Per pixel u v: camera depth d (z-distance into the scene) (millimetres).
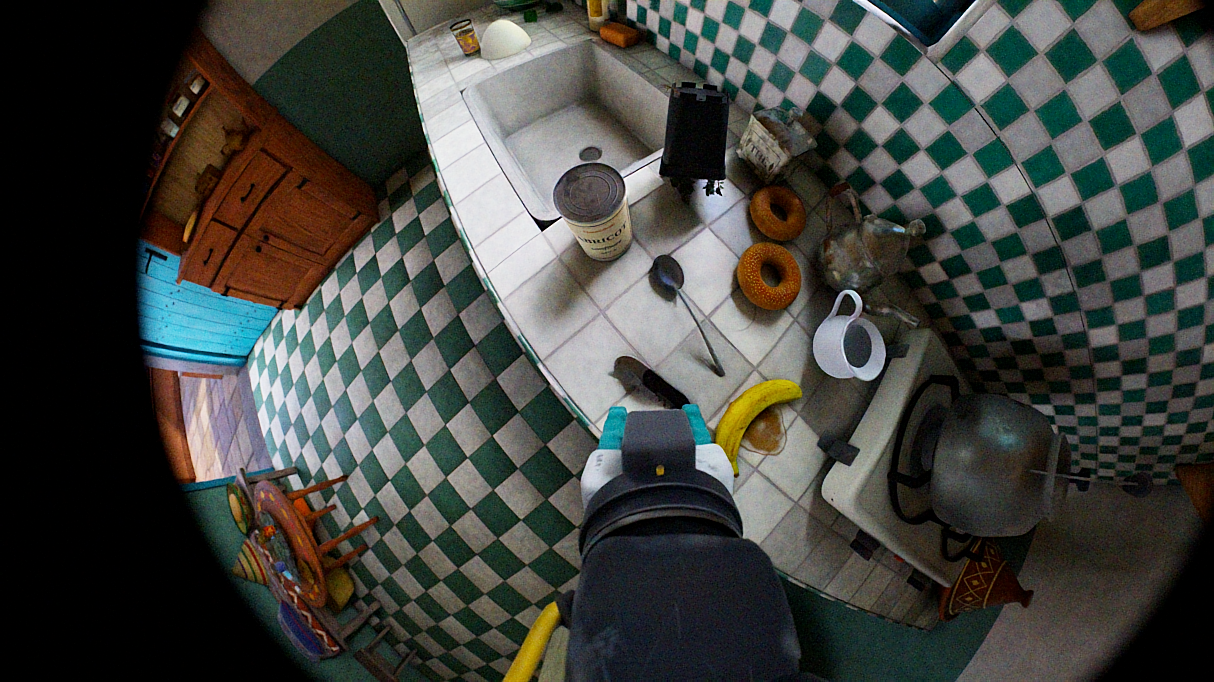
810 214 411
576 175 214
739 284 321
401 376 691
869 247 265
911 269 404
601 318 277
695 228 346
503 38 349
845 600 195
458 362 815
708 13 346
